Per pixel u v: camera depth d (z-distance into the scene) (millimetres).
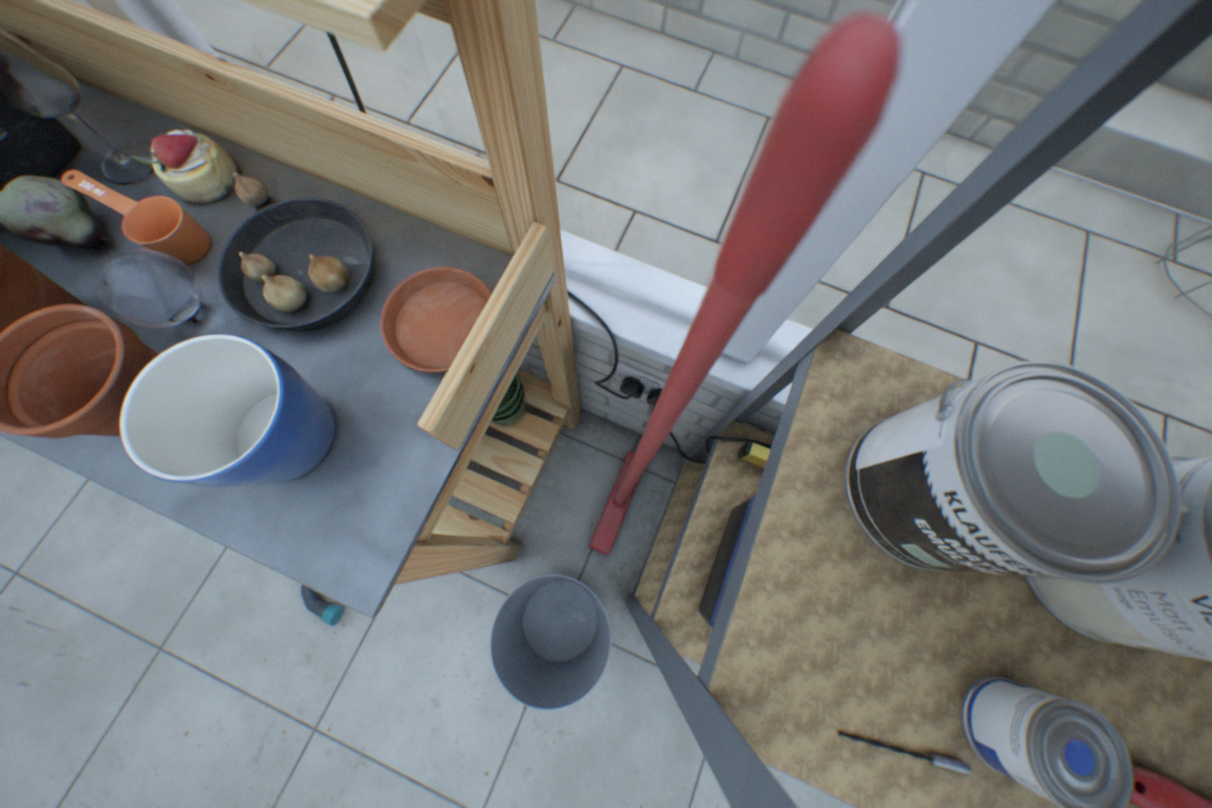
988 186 288
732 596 449
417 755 1147
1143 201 1739
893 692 418
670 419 393
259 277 536
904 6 307
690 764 1162
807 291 565
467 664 1209
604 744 1168
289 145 570
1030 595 447
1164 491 320
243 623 1219
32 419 422
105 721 1144
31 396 436
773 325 658
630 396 1033
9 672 1168
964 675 424
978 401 339
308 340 545
